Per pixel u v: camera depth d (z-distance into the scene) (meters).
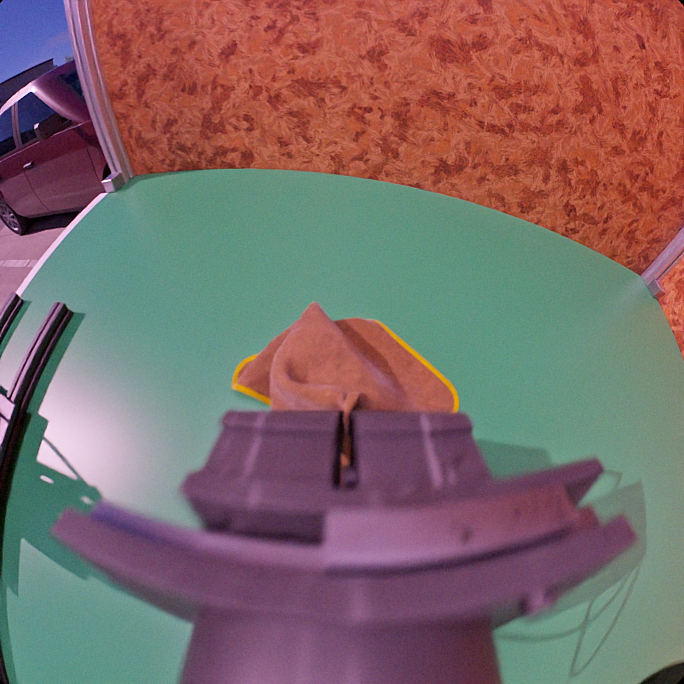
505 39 0.153
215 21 0.168
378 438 0.054
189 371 0.195
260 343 0.212
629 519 0.138
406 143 0.306
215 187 0.334
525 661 0.085
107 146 0.290
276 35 0.194
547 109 0.208
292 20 0.177
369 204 0.324
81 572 0.099
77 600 0.085
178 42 0.184
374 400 0.164
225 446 0.051
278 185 0.338
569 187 0.286
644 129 0.154
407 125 0.284
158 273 0.244
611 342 0.246
